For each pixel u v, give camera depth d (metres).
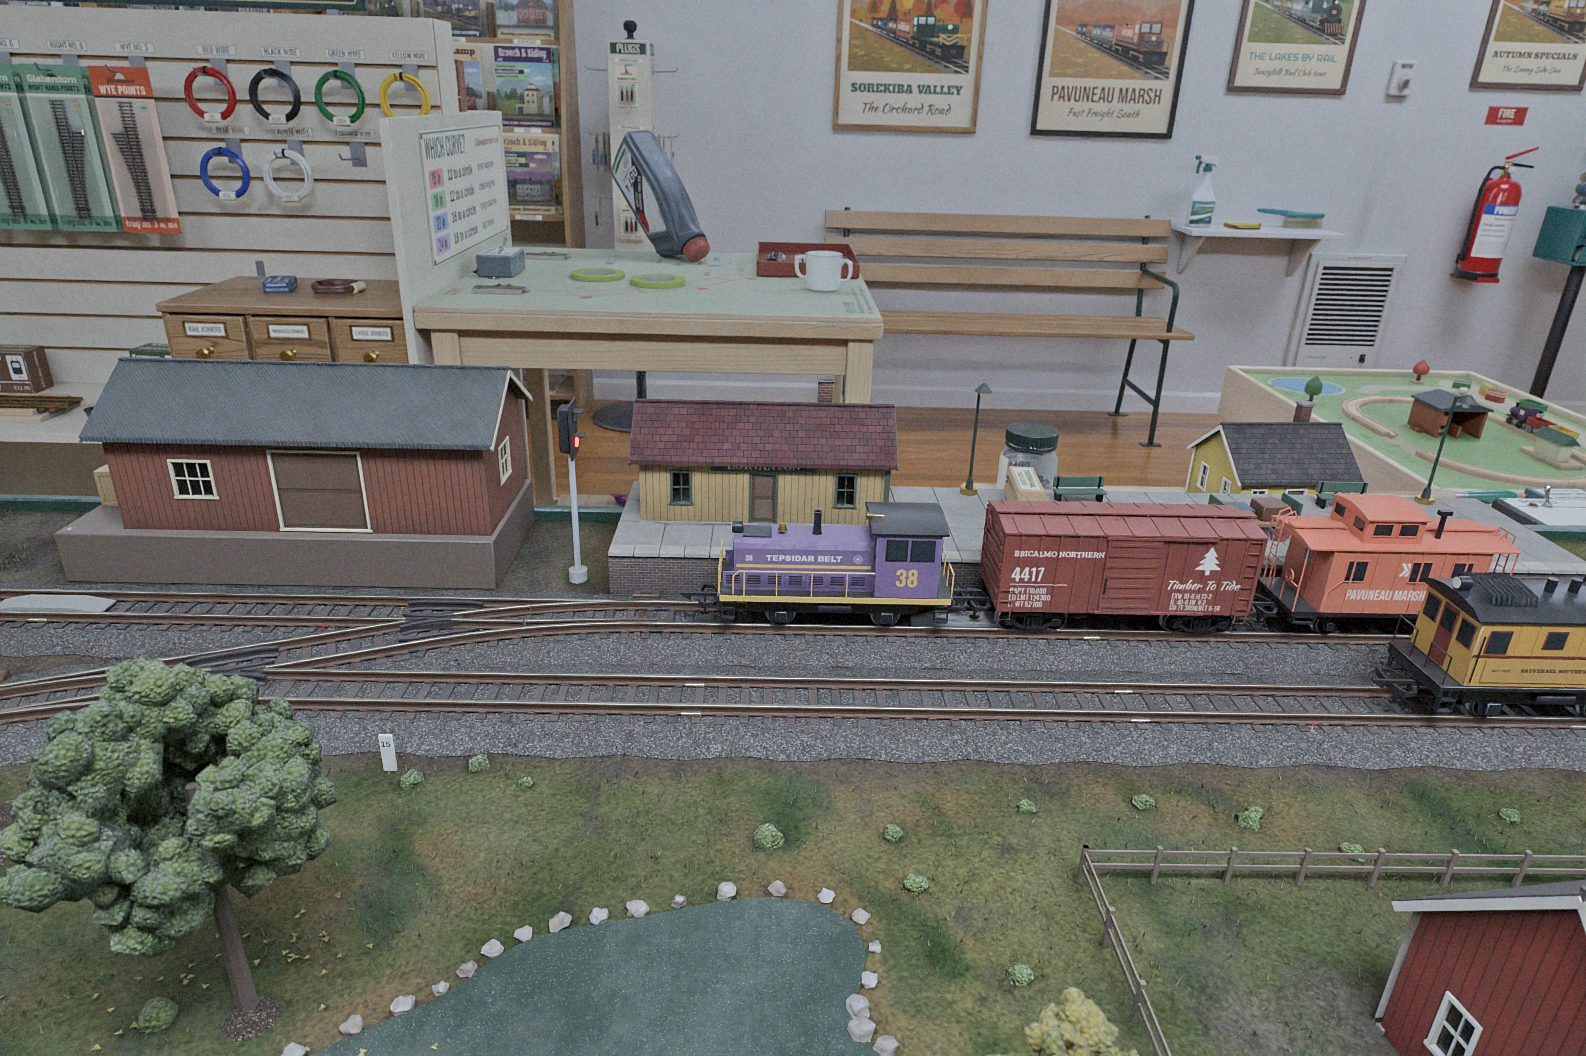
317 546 0.812
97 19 2.003
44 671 0.695
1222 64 3.835
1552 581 0.647
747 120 3.890
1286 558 0.794
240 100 2.075
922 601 0.739
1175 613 0.743
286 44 2.026
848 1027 0.446
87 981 0.459
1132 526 0.729
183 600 0.780
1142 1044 0.445
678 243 2.438
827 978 0.473
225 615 0.748
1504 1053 0.389
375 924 0.497
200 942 0.483
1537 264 4.157
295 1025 0.442
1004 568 0.729
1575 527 0.991
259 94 2.062
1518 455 2.484
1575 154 3.985
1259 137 3.942
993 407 4.358
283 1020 0.444
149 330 2.254
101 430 0.778
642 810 0.581
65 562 0.815
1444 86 3.878
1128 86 3.856
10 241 2.172
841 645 0.749
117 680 0.367
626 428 3.910
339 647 0.727
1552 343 4.039
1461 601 0.643
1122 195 4.023
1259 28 3.781
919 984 0.472
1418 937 0.431
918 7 3.736
